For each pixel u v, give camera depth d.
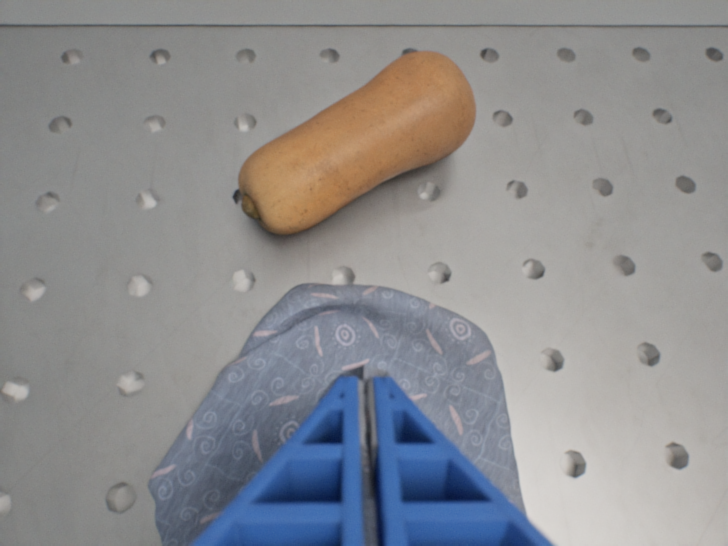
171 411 0.264
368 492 0.159
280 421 0.258
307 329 0.269
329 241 0.304
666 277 0.310
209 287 0.289
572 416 0.276
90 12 0.342
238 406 0.248
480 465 0.260
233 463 0.247
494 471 0.259
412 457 0.100
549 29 0.378
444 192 0.322
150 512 0.246
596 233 0.318
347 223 0.310
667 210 0.328
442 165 0.329
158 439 0.259
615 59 0.372
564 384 0.282
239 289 0.303
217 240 0.300
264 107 0.336
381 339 0.282
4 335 0.272
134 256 0.293
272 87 0.343
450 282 0.300
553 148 0.340
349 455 0.100
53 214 0.299
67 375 0.267
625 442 0.273
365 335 0.283
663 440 0.275
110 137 0.320
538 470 0.265
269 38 0.358
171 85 0.338
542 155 0.337
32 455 0.252
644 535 0.257
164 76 0.340
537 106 0.351
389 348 0.281
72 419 0.259
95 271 0.288
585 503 0.261
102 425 0.259
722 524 0.261
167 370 0.271
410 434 0.112
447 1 0.355
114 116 0.326
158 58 0.354
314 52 0.356
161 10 0.345
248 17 0.354
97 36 0.348
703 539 0.258
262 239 0.302
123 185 0.309
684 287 0.309
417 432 0.109
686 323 0.300
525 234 0.315
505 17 0.370
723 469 0.271
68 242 0.293
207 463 0.242
